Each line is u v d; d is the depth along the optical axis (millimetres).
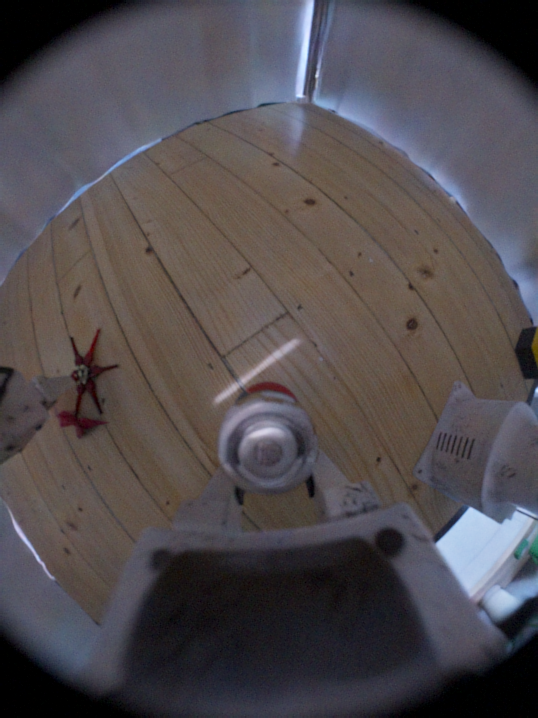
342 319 181
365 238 193
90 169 186
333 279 186
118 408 169
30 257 194
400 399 172
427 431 168
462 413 145
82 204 205
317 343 178
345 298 183
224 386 173
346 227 194
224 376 174
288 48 117
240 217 194
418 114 145
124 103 125
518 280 192
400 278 188
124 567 142
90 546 143
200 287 183
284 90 217
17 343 175
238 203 197
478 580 196
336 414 171
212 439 167
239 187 201
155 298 182
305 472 50
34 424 73
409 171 217
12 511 137
